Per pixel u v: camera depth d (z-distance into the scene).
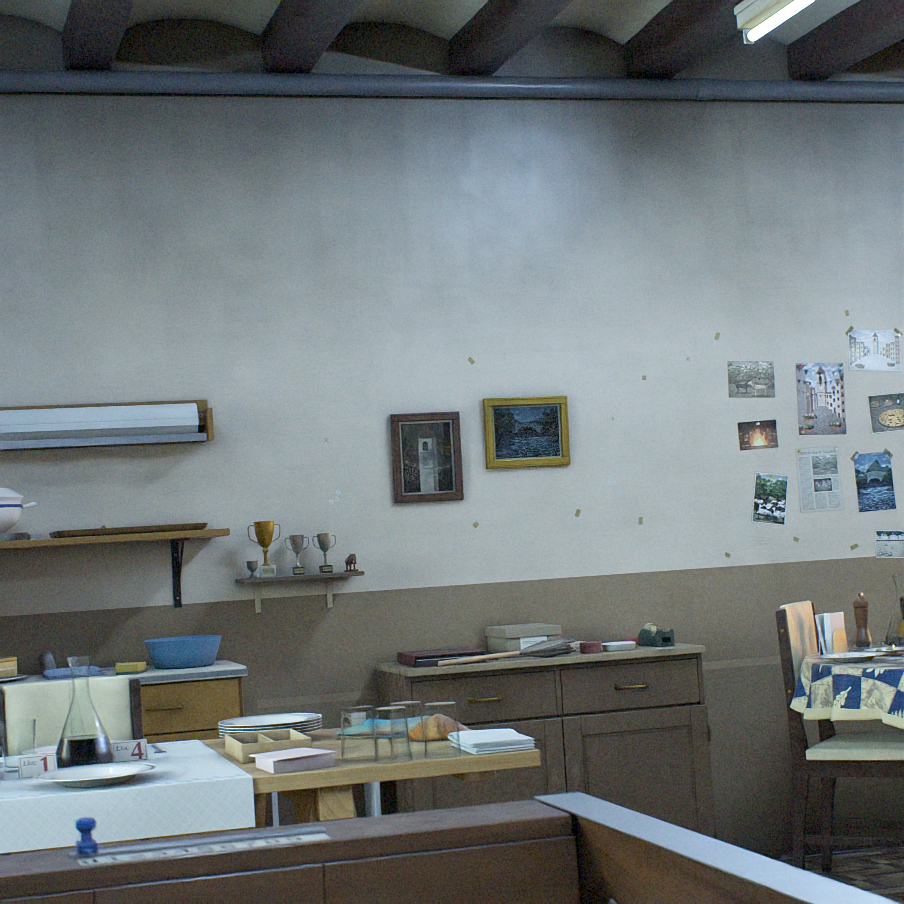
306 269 5.834
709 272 6.231
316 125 5.876
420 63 5.989
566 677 5.564
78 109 5.665
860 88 6.342
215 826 3.353
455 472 5.907
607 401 6.094
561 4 5.274
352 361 5.856
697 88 6.168
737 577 6.183
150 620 5.620
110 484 5.614
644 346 6.145
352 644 5.794
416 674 5.399
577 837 1.615
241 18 5.734
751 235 6.285
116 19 5.127
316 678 5.754
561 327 6.065
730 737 6.136
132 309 5.670
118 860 1.512
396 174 5.940
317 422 5.810
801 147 6.362
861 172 6.422
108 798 3.304
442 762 3.487
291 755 3.464
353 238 5.885
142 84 5.640
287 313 5.807
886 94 6.376
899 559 6.360
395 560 5.852
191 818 3.343
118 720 4.129
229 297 5.758
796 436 6.281
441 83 5.911
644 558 6.093
